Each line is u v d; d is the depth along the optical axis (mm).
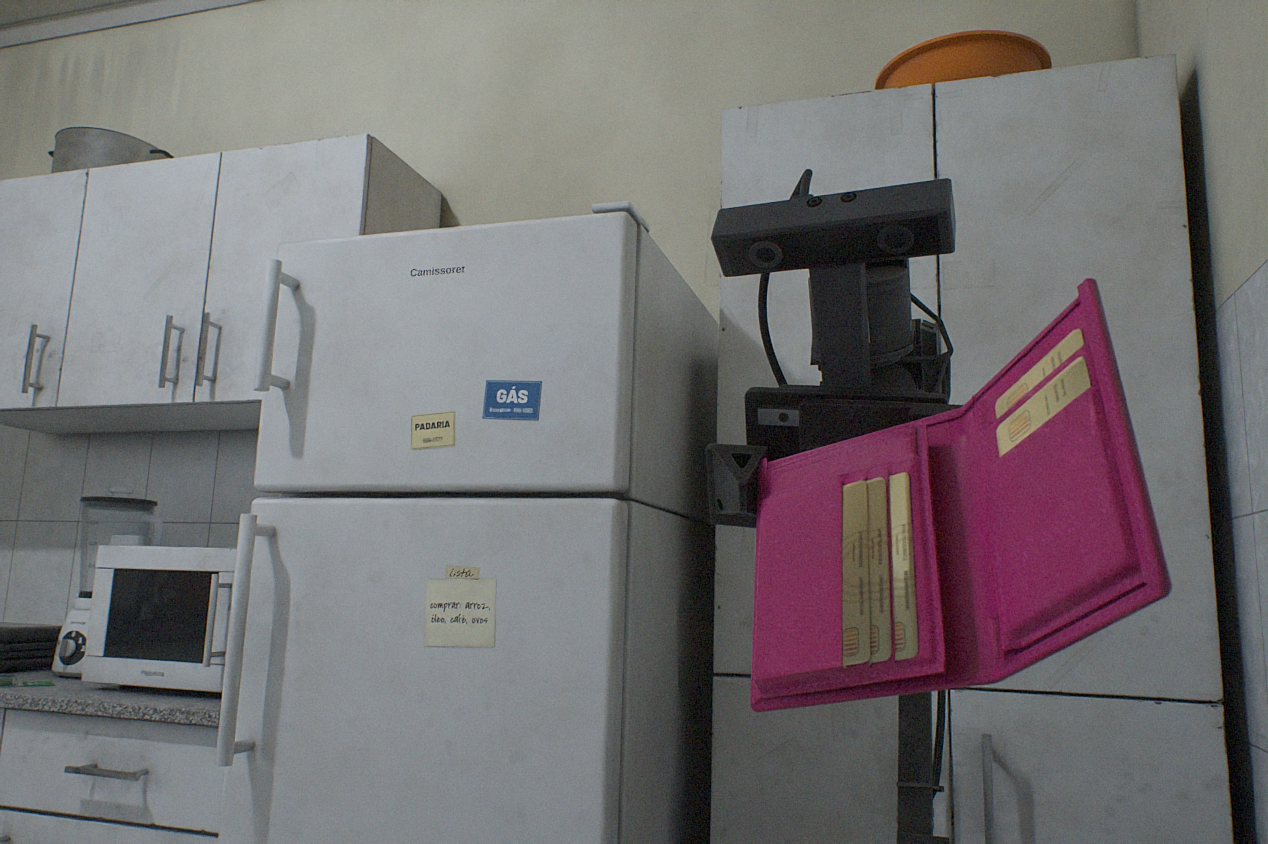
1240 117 1227
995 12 1869
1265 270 1150
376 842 1236
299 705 1304
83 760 1617
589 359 1265
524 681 1214
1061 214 1413
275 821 1284
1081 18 1817
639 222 1349
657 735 1368
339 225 1863
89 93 2576
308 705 1300
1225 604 1334
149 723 1591
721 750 1424
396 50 2292
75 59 2615
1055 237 1410
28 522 2376
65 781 1621
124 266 2011
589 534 1222
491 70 2200
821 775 1376
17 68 2678
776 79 1983
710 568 1727
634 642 1270
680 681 1501
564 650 1205
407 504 1309
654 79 2069
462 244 1356
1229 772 1333
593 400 1253
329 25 2368
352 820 1251
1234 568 1291
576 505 1235
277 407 1401
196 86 2465
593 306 1277
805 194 520
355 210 1858
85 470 2351
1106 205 1397
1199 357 1432
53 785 1627
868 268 560
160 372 1876
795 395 500
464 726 1227
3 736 1677
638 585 1294
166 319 1895
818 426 483
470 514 1278
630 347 1282
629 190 2040
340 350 1386
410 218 2030
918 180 1487
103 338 1993
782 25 2001
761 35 2011
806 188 524
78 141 2178
